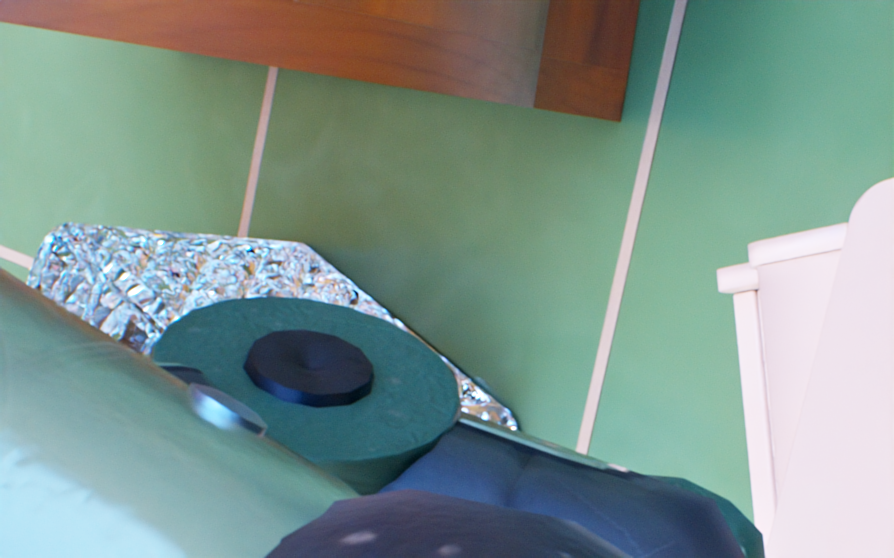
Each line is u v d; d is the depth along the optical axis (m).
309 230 0.453
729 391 0.390
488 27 0.326
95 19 0.278
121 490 0.051
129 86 0.486
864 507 0.248
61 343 0.054
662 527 0.088
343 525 0.051
